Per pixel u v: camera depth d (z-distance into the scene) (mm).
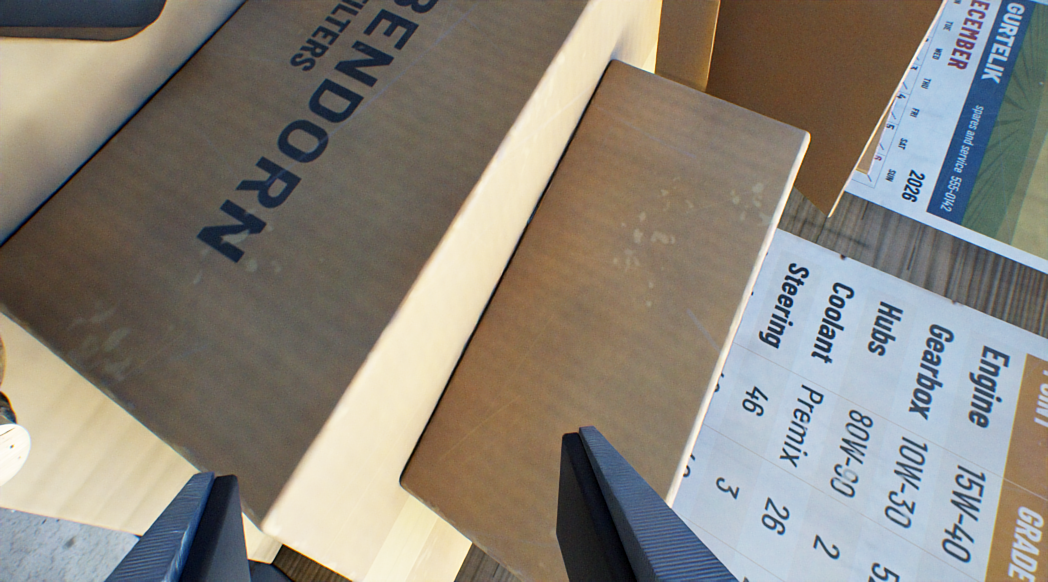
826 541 422
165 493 344
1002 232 492
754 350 480
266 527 177
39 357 258
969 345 461
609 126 288
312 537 200
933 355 461
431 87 248
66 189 241
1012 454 430
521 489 234
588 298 257
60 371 268
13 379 253
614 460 61
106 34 202
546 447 238
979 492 423
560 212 275
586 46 269
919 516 421
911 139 535
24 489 273
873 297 484
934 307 475
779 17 351
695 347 243
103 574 1459
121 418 302
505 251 265
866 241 504
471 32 260
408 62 256
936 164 522
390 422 221
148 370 202
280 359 200
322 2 279
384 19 269
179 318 210
